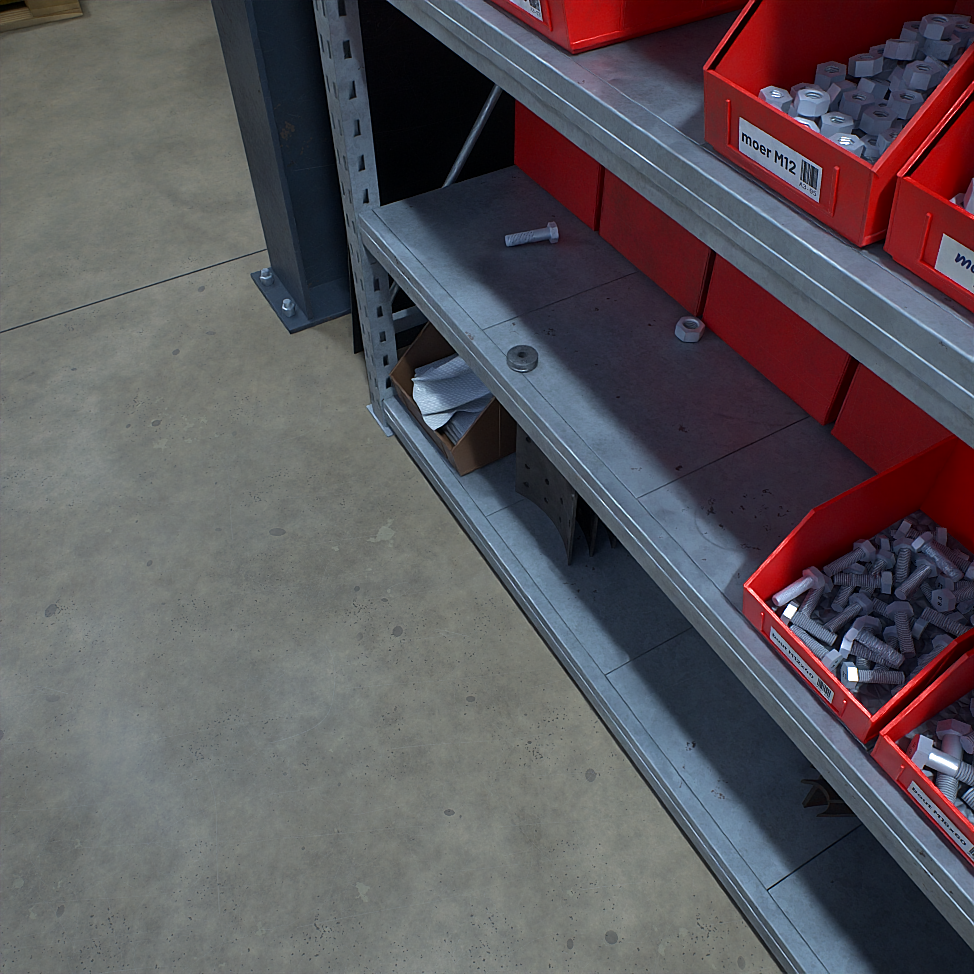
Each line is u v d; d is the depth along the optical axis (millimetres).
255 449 1556
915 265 512
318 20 1094
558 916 1051
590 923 1046
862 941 967
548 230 1196
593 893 1068
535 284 1150
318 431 1584
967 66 467
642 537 885
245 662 1278
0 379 1680
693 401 1004
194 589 1362
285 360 1711
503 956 1024
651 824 1122
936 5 640
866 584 800
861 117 586
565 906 1059
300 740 1199
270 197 1652
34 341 1753
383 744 1195
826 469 935
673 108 660
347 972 1014
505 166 1502
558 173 1240
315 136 1627
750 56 582
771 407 997
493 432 1380
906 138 482
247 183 2136
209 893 1071
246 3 1329
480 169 1477
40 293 1855
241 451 1553
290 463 1533
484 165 1475
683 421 984
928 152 481
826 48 612
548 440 991
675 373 1036
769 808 1064
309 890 1073
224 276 1890
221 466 1530
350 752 1187
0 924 1050
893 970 948
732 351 1061
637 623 1235
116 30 2725
